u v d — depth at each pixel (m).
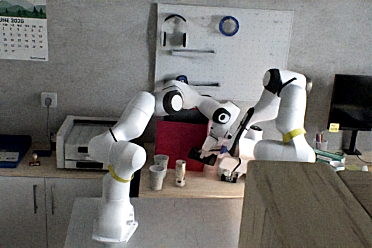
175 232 2.083
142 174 2.636
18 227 2.753
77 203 2.266
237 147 2.325
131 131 2.025
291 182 0.107
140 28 2.859
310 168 0.115
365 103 2.803
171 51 2.885
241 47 2.894
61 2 2.792
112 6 2.811
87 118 2.932
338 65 2.983
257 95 2.998
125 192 2.035
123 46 2.890
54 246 2.804
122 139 2.049
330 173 0.113
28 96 2.968
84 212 2.194
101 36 2.865
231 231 2.116
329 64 2.979
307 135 3.129
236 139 2.327
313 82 3.012
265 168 0.113
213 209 2.286
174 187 2.515
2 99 2.968
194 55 2.822
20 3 2.783
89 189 2.693
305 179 0.109
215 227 2.139
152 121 3.054
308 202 0.099
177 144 2.670
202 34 2.859
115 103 3.005
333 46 2.943
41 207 2.717
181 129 2.639
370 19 2.898
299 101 2.052
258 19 2.844
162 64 2.909
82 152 2.629
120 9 2.818
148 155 2.881
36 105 2.989
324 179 0.110
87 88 2.966
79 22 2.833
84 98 2.986
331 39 2.928
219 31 2.857
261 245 0.099
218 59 2.913
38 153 2.856
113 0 2.800
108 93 2.982
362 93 2.785
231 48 2.894
